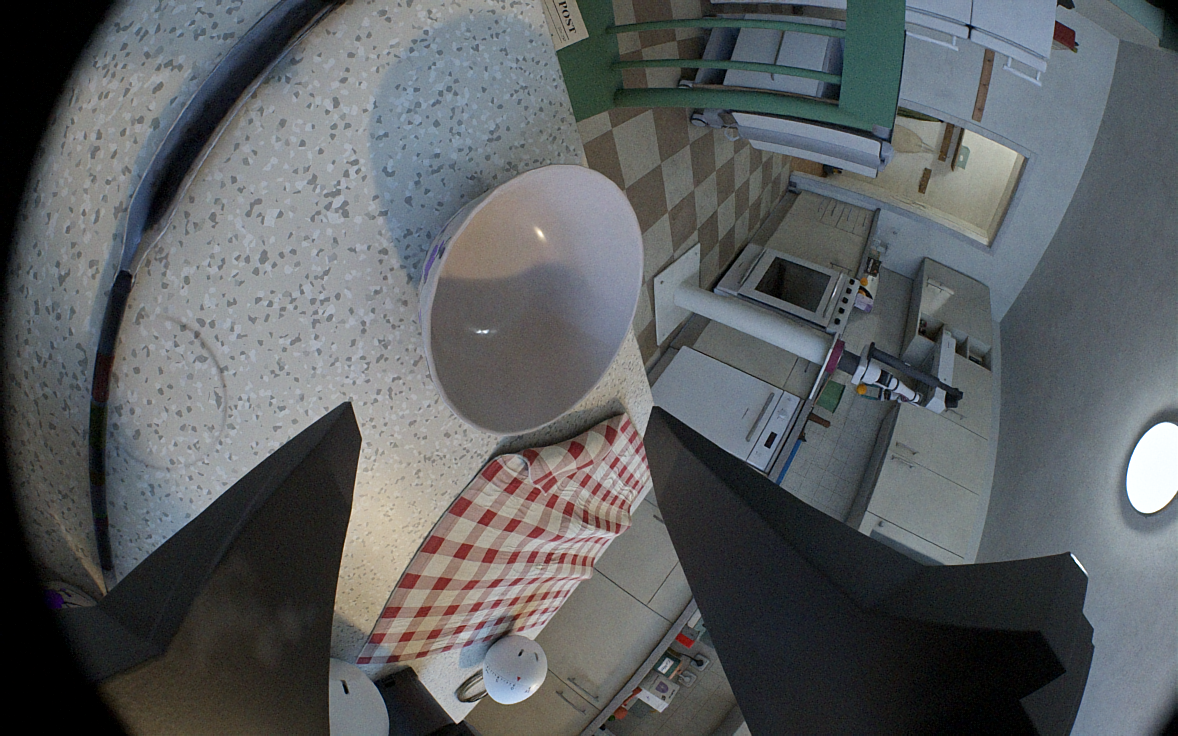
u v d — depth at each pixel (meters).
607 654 1.208
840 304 2.026
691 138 1.454
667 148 1.353
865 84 0.304
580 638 1.263
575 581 0.388
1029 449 1.341
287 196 0.065
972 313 2.082
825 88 0.928
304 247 0.077
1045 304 1.524
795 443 1.694
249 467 0.076
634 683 1.091
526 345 0.160
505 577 0.250
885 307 2.675
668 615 1.279
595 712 1.049
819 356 1.555
